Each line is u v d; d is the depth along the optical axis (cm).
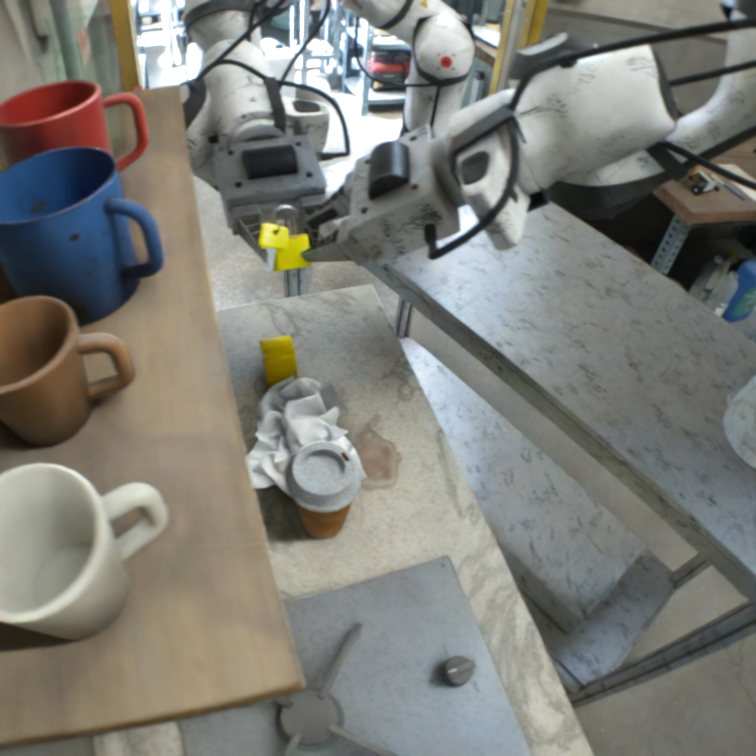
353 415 73.9
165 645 20.0
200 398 28.1
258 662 20.0
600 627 128.4
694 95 171.5
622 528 136.3
